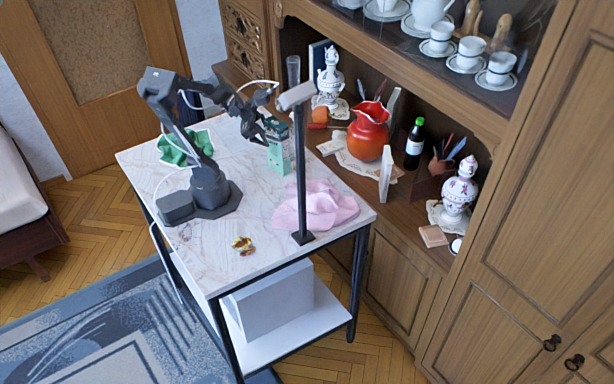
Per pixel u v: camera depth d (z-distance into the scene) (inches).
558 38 31.92
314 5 60.15
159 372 79.96
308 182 58.65
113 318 86.84
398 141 70.11
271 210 56.14
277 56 74.71
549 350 47.15
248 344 71.86
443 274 58.06
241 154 62.58
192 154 47.29
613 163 32.93
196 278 50.67
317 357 80.55
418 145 63.99
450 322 61.35
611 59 29.87
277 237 53.56
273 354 70.67
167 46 100.08
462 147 65.03
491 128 46.21
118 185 108.84
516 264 45.83
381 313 79.71
